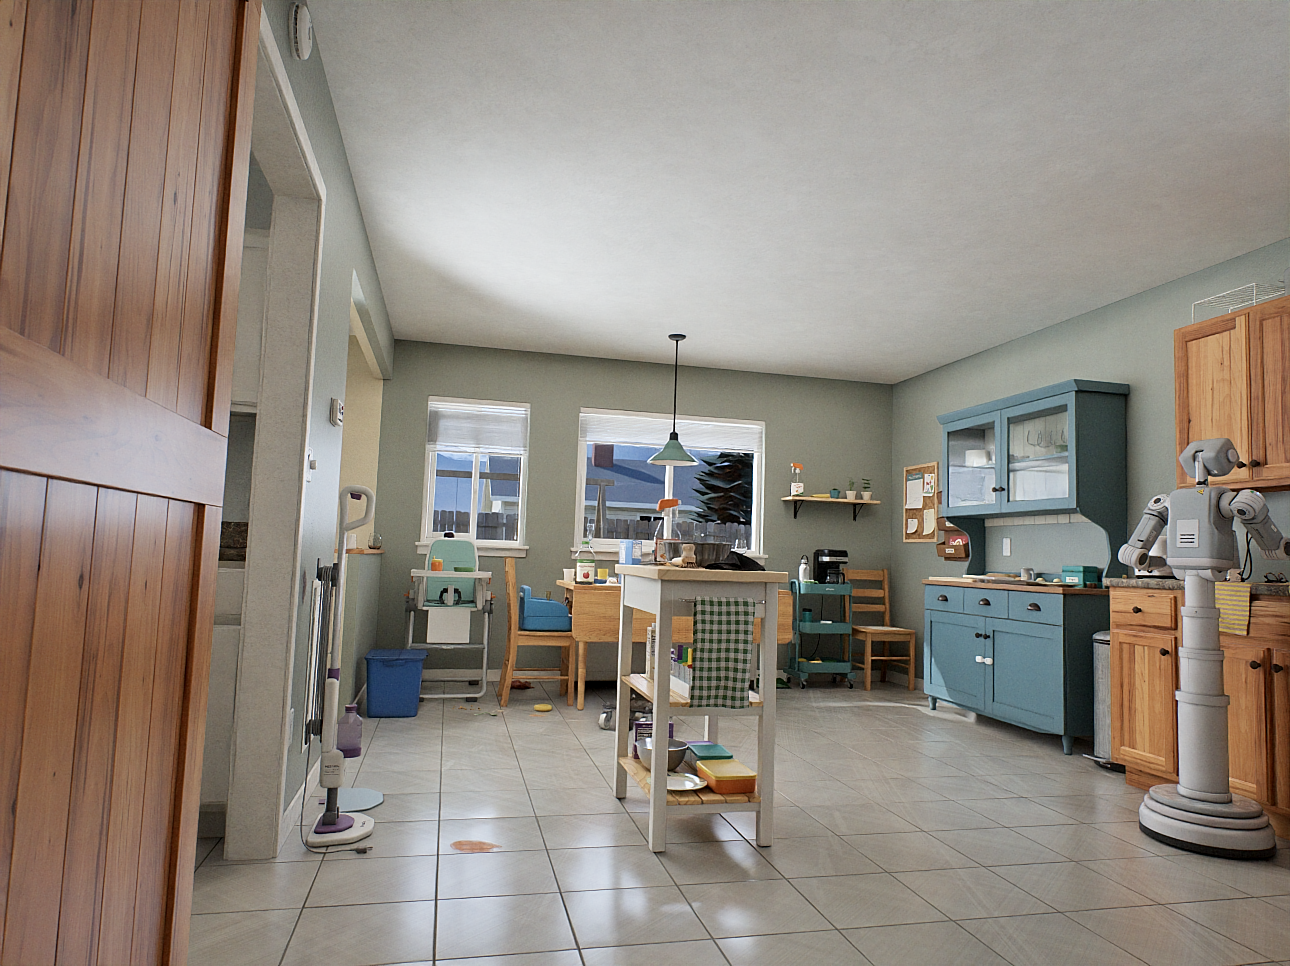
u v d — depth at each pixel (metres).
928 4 2.210
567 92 2.692
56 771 0.948
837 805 3.193
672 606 2.680
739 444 6.538
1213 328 3.606
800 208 3.514
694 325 5.339
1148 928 2.184
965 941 2.070
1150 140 2.863
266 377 2.547
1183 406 3.733
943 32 2.323
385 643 5.787
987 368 5.655
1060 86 2.562
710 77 2.580
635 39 2.404
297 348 2.575
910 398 6.596
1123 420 4.447
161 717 1.296
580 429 6.240
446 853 2.546
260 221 3.286
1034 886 2.447
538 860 2.514
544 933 2.033
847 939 2.063
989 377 5.628
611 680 6.131
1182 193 3.252
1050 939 2.098
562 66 2.550
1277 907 2.354
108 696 1.085
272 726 2.481
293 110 2.130
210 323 1.437
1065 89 2.578
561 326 5.472
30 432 0.825
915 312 4.901
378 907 2.148
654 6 2.256
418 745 3.926
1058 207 3.416
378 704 4.528
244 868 2.372
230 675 2.572
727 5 2.242
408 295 4.917
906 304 4.756
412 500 5.899
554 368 6.211
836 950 1.998
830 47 2.409
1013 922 2.192
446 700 5.120
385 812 2.919
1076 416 4.380
